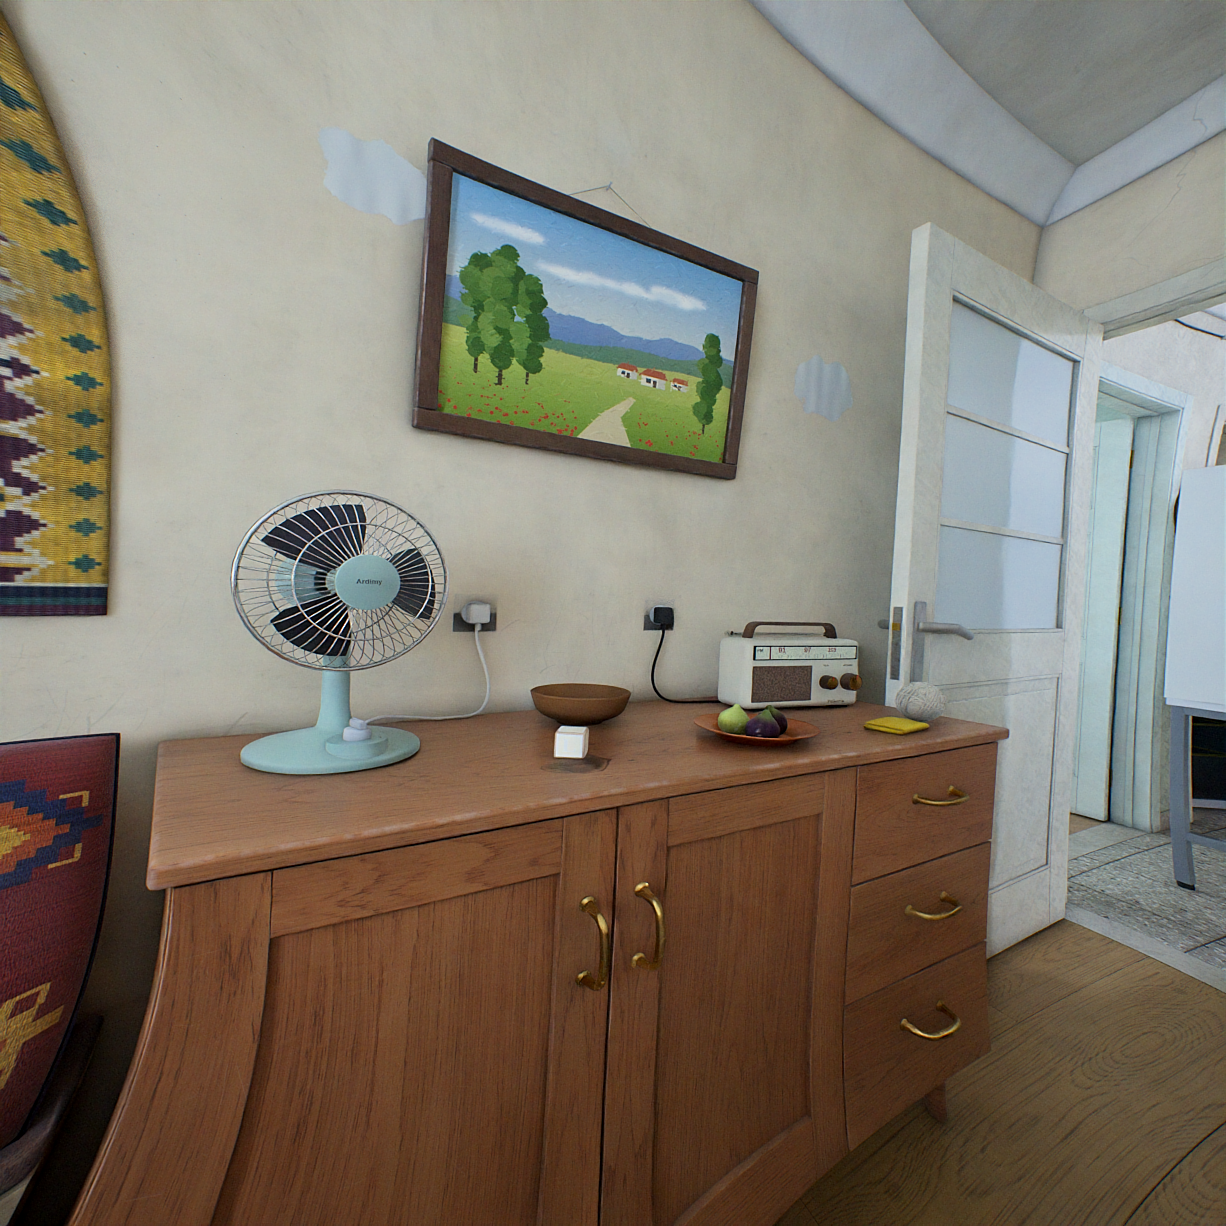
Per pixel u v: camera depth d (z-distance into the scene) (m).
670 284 1.287
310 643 0.803
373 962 0.629
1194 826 2.917
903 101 1.643
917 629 1.449
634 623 1.330
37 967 0.738
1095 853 2.503
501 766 0.825
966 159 1.810
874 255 1.673
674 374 1.320
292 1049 0.597
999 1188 1.173
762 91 1.440
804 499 1.580
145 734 0.903
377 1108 0.641
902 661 1.442
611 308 1.226
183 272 0.901
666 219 1.323
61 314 0.833
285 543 0.787
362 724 0.810
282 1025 0.591
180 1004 0.543
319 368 0.996
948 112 1.708
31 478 0.821
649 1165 0.811
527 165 1.159
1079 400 1.875
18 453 0.815
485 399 1.121
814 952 0.964
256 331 0.949
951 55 1.622
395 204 1.042
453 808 0.668
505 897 0.700
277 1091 0.594
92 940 0.780
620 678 1.318
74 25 0.875
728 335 1.379
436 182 1.023
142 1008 0.928
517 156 1.148
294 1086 0.601
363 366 1.030
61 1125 0.865
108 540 0.865
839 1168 1.141
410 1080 0.656
